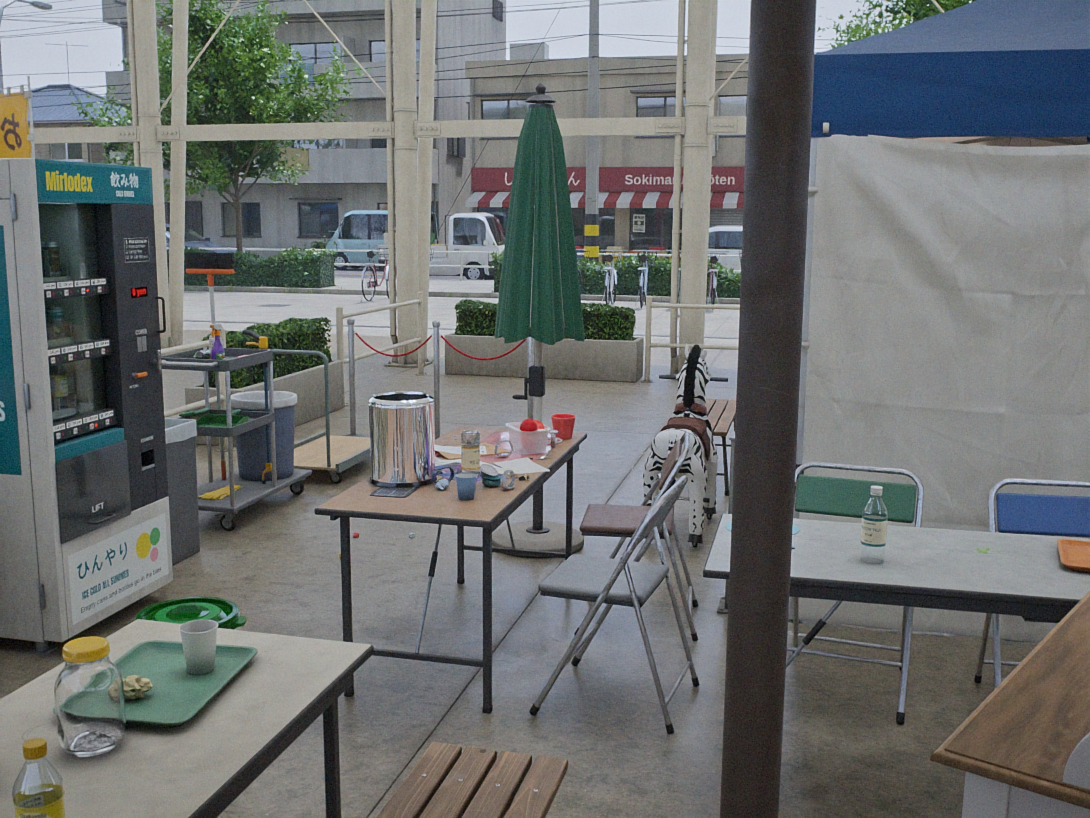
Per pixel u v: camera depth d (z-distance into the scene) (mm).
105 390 4371
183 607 3458
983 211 4083
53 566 4021
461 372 11604
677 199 11322
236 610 3497
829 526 3399
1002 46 4072
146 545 4565
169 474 5126
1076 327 4083
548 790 2367
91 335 4393
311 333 9098
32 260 3830
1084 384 4117
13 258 3848
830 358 4324
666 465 4425
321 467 6747
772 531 843
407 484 3845
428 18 12286
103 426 4297
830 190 4224
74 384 4402
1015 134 4039
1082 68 3945
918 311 4193
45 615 4066
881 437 4312
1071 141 5352
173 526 5181
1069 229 4025
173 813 1733
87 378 4384
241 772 1875
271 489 6095
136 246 4398
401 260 12072
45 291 3932
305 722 2154
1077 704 1952
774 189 800
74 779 1835
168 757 1914
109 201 4216
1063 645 2226
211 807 1781
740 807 885
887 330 4230
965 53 4032
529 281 5217
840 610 4483
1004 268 4096
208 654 2252
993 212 4076
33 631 4092
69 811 1735
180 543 5247
